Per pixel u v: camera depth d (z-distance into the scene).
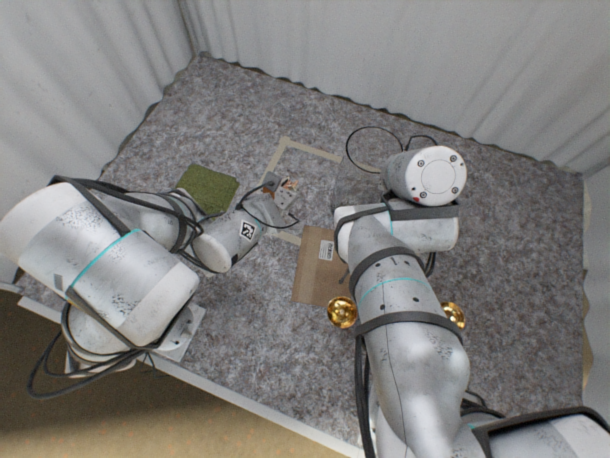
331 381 0.943
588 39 0.905
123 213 0.353
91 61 1.009
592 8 0.834
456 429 0.260
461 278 1.093
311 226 1.148
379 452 0.267
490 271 1.108
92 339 0.357
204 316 1.006
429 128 1.370
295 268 1.084
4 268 0.999
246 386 0.929
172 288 0.310
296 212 1.174
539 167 1.306
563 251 1.152
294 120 1.358
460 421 0.273
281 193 0.780
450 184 0.477
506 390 0.952
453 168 0.472
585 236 1.173
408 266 0.399
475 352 0.994
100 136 1.138
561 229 1.189
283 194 0.780
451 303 0.978
